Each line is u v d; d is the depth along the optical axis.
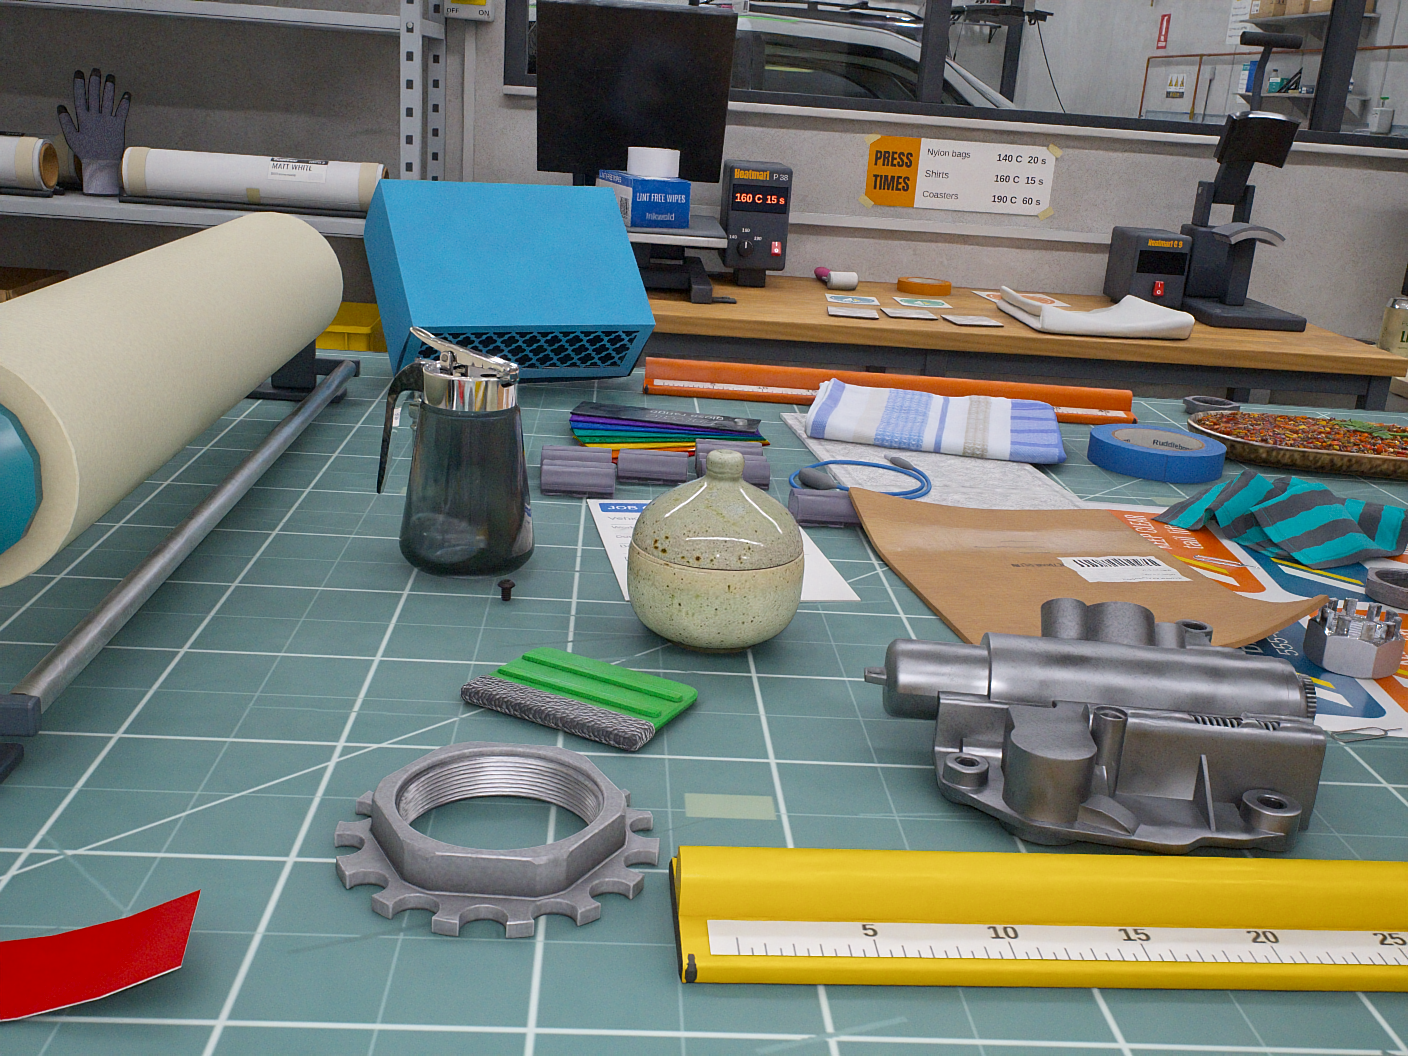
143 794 0.590
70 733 0.637
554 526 0.977
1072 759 0.587
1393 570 0.969
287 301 1.011
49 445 0.617
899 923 0.517
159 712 0.663
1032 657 0.655
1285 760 0.616
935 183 3.140
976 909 0.522
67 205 2.662
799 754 0.668
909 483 1.137
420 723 0.671
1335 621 0.838
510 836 0.578
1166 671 0.651
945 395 1.436
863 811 0.619
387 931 0.509
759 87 5.377
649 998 0.482
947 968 0.498
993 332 2.600
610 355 1.456
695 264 2.980
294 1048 0.446
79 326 0.692
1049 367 2.643
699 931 0.505
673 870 0.544
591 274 1.379
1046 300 3.078
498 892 0.523
